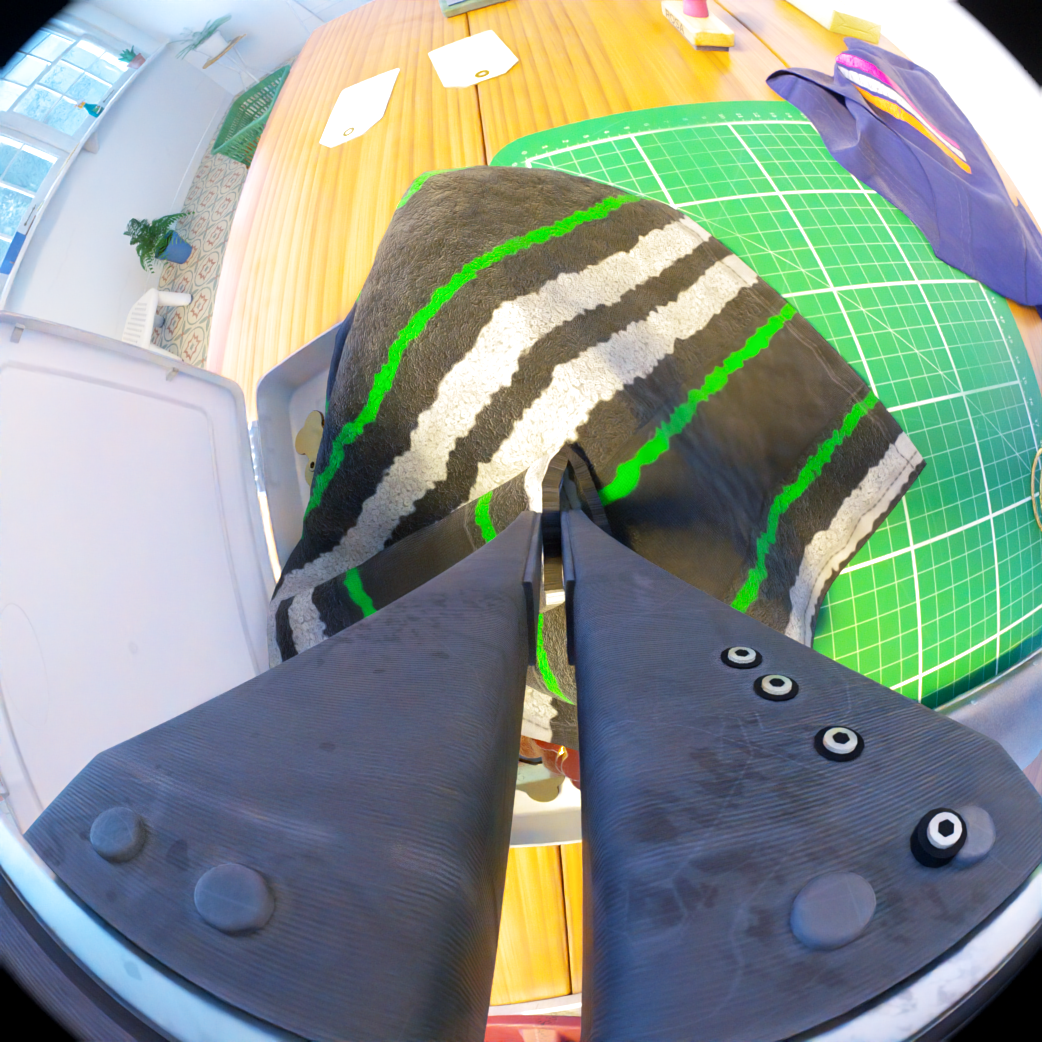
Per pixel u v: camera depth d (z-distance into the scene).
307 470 0.184
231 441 0.167
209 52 1.030
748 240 0.138
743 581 0.105
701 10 0.113
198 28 0.903
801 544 0.127
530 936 0.154
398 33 0.202
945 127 0.083
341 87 0.209
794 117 0.127
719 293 0.136
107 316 1.351
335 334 0.164
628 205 0.132
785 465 0.131
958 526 0.112
